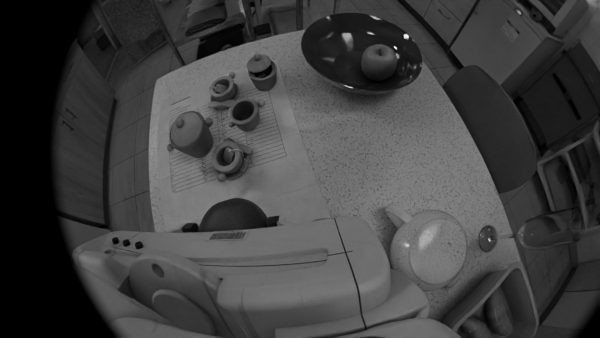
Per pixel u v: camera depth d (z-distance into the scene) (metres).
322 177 0.360
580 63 0.756
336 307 0.059
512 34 0.965
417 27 1.796
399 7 1.914
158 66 1.259
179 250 0.081
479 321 0.257
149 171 0.307
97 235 0.518
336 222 0.121
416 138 0.415
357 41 0.473
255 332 0.052
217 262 0.079
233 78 0.381
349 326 0.055
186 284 0.053
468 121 0.595
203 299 0.054
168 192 0.302
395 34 0.448
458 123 0.447
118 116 1.034
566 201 1.009
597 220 0.783
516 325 0.261
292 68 0.440
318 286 0.063
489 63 1.259
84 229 0.414
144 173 0.947
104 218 0.704
